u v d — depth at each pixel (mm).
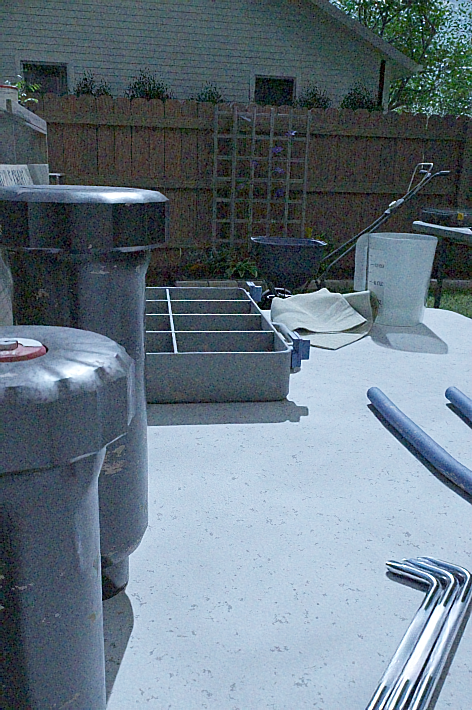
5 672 150
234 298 817
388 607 292
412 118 5904
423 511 377
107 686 243
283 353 533
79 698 162
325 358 680
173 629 274
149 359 518
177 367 523
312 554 331
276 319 800
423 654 256
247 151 5711
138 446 273
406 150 5982
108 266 237
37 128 2958
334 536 348
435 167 6084
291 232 6002
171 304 732
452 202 6219
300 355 546
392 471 426
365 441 473
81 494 148
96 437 135
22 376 129
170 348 595
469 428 503
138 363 263
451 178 6145
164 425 490
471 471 401
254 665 256
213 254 5367
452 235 2435
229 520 360
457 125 6004
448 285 5392
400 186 6032
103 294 241
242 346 604
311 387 587
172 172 5641
